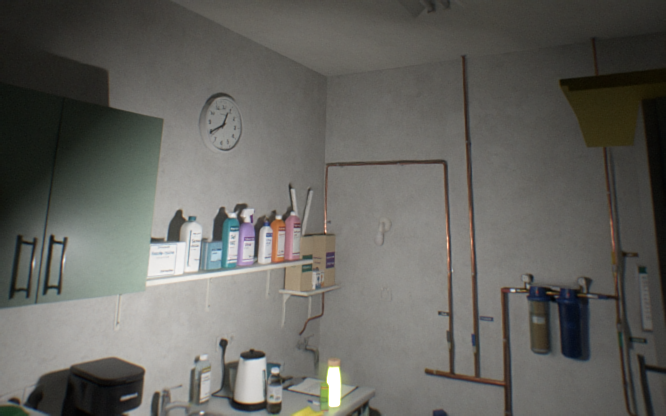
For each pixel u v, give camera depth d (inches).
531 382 101.47
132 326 80.00
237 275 102.84
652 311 42.17
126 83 83.67
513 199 111.18
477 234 113.41
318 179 134.09
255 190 110.37
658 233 29.97
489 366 106.17
